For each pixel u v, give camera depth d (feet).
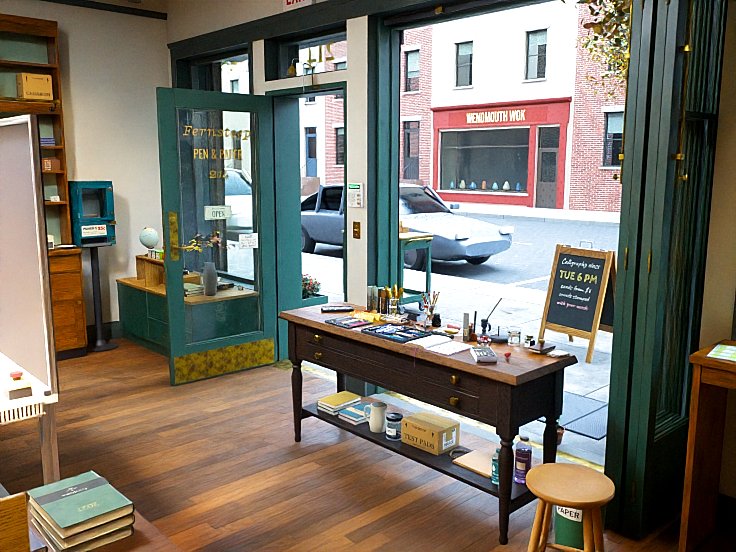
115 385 15.870
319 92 15.485
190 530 9.621
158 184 20.466
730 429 9.464
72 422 13.601
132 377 16.468
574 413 14.118
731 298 9.265
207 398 15.014
